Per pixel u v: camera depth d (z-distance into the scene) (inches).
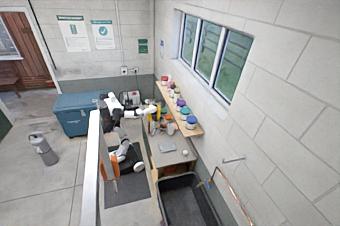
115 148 131.15
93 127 24.24
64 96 129.97
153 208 97.36
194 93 76.25
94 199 16.21
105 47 126.48
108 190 104.28
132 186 107.20
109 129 91.75
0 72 172.95
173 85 88.61
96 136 22.86
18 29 157.94
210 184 73.47
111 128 92.73
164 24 103.62
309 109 30.05
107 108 80.18
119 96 144.41
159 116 102.69
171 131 97.81
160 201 73.64
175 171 95.51
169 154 84.39
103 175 35.23
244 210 51.53
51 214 92.10
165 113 104.52
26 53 171.27
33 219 89.80
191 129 72.27
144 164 121.07
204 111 69.41
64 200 98.28
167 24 98.19
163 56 115.94
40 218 90.32
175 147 87.32
